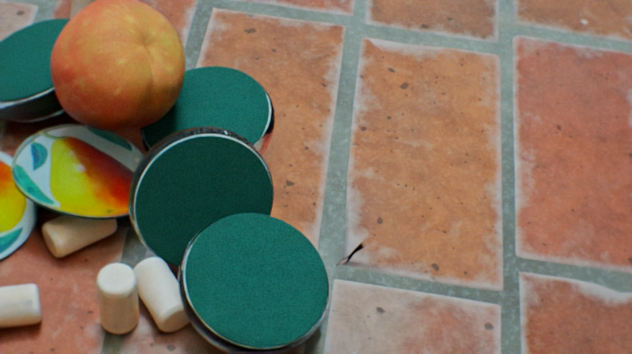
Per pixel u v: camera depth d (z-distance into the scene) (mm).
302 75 799
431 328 664
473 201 734
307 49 818
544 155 769
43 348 628
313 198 722
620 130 793
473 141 771
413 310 671
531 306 681
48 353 626
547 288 692
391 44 831
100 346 634
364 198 727
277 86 789
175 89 674
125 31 651
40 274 662
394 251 700
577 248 716
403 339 656
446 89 804
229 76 729
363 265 691
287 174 734
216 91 722
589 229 727
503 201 739
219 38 817
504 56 837
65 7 825
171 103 680
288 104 778
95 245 681
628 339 671
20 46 743
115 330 633
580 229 727
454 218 723
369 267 690
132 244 686
